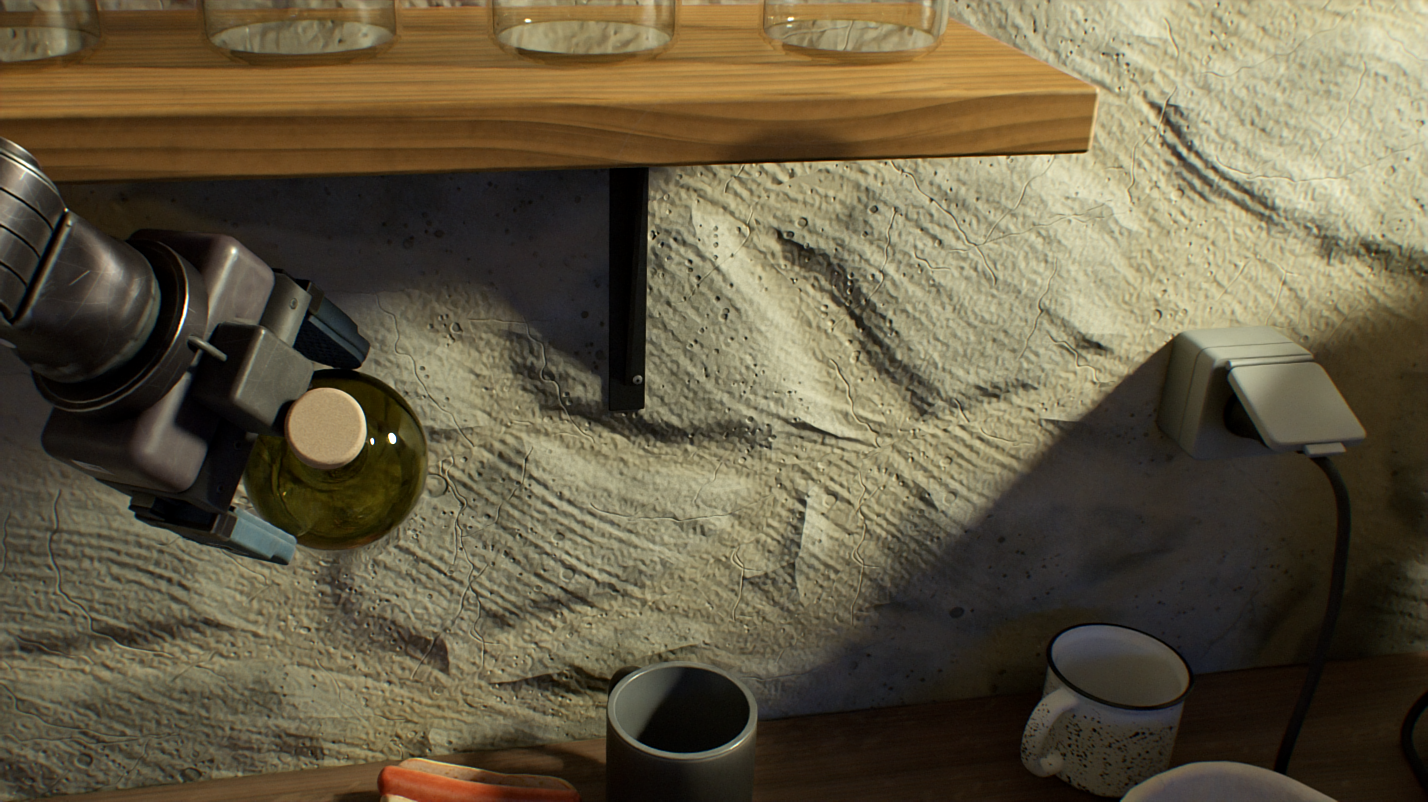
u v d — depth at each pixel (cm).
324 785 85.0
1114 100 76.6
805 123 51.9
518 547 82.3
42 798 83.5
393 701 85.7
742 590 87.0
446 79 52.3
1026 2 73.0
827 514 85.6
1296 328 86.0
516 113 49.7
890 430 83.6
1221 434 83.1
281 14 64.4
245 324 48.5
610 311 76.3
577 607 85.1
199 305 47.3
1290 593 96.1
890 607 89.9
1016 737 90.7
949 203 77.5
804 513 85.2
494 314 75.3
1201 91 77.3
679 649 88.1
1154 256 81.6
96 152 47.5
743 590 87.0
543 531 82.2
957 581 90.0
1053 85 53.7
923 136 53.1
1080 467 87.7
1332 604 75.1
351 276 72.8
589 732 89.8
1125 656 89.5
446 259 73.3
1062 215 79.2
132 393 46.0
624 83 52.4
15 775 82.9
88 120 47.0
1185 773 75.9
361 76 52.5
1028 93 53.2
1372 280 85.4
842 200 76.2
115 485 51.1
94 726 82.4
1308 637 98.4
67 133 47.0
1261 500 91.8
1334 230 83.2
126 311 44.9
